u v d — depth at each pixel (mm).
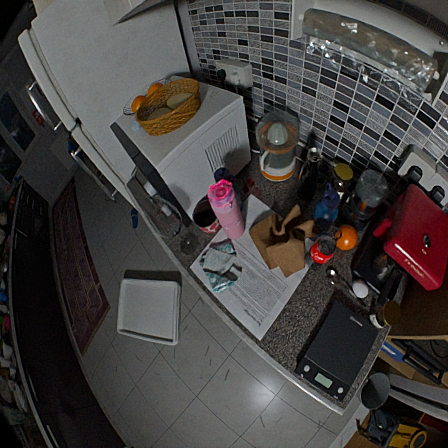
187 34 556
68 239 1528
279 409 1026
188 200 527
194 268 549
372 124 435
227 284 519
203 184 550
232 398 1055
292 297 518
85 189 1865
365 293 478
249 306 507
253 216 621
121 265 1439
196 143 439
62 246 1482
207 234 596
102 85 391
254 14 373
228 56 560
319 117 543
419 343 430
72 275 1342
